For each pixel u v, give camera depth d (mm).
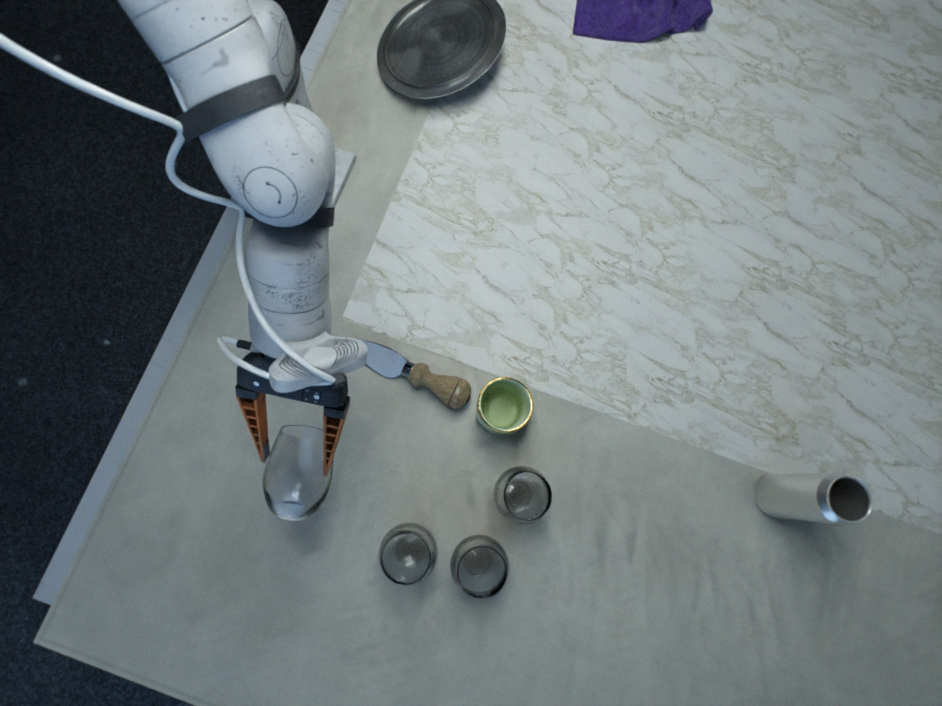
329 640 801
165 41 347
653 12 1038
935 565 856
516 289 923
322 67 998
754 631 826
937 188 993
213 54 353
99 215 1701
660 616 825
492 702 792
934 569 855
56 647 786
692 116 1005
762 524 859
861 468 882
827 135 1008
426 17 993
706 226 960
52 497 1525
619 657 811
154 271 1670
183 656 790
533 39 1027
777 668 816
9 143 1740
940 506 874
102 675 1438
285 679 788
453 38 965
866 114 1020
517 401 867
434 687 793
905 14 1070
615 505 856
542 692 797
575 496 857
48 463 1543
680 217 962
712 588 836
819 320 932
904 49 1053
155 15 337
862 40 1054
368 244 931
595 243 946
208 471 844
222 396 868
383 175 958
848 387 909
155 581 809
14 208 1695
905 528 866
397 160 965
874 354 923
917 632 834
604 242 947
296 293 476
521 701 794
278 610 807
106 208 1707
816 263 954
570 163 976
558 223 951
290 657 795
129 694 1431
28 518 1511
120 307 1643
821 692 812
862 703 811
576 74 1014
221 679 785
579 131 990
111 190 1720
